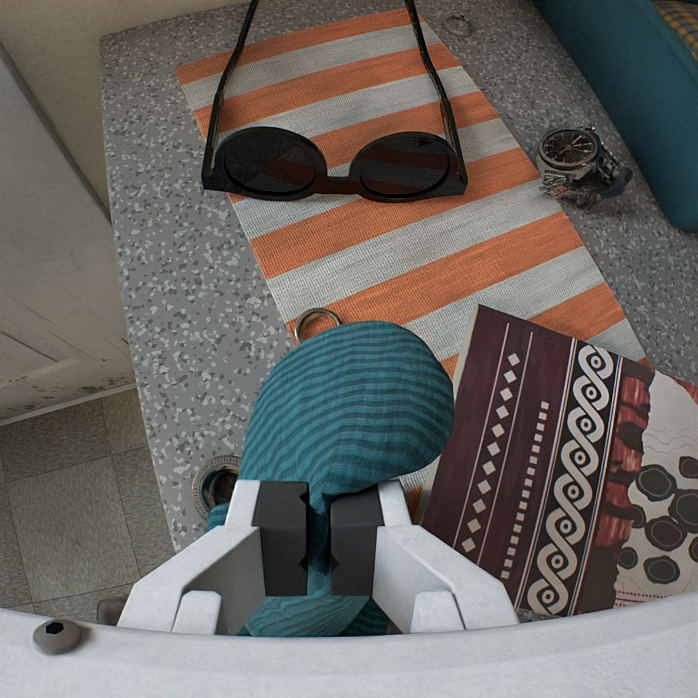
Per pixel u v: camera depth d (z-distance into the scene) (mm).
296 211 247
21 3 228
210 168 233
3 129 301
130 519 1032
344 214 249
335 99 269
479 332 218
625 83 258
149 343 226
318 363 125
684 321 257
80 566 991
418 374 114
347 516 84
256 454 127
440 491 198
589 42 274
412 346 123
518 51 301
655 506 202
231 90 265
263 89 267
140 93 264
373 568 85
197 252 240
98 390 1071
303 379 124
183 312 232
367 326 131
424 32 292
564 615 186
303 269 239
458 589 65
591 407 213
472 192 260
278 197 244
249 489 91
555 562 192
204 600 61
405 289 241
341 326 136
